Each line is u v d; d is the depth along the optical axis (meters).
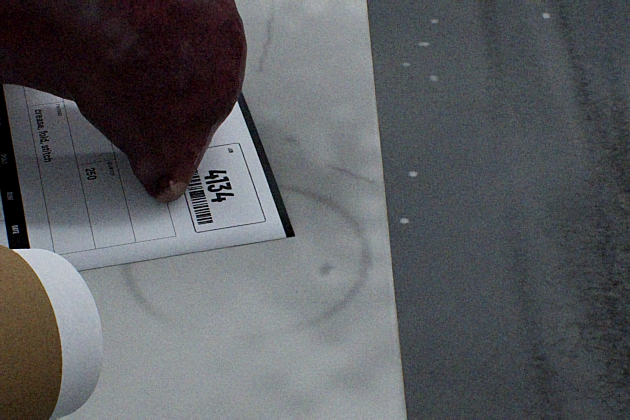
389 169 2.067
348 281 0.568
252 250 0.582
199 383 0.530
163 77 0.584
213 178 0.613
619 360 1.785
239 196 0.605
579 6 2.368
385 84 2.218
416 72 2.240
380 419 0.515
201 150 0.598
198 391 0.527
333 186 0.611
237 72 0.599
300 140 0.635
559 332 1.822
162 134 0.590
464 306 1.859
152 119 0.588
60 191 0.610
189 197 0.605
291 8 0.712
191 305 0.560
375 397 0.523
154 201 0.604
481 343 1.811
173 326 0.551
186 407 0.521
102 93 0.590
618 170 2.056
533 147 2.098
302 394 0.525
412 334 1.824
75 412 0.520
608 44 2.287
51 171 0.620
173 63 0.584
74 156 0.627
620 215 1.985
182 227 0.592
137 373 0.534
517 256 1.927
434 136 2.121
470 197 2.018
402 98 2.191
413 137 2.120
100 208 0.601
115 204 0.603
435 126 2.139
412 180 2.048
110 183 0.613
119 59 0.584
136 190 0.609
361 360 0.537
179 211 0.599
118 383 0.530
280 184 0.613
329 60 0.679
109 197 0.606
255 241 0.586
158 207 0.601
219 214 0.597
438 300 1.868
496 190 2.028
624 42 2.290
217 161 0.621
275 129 0.641
